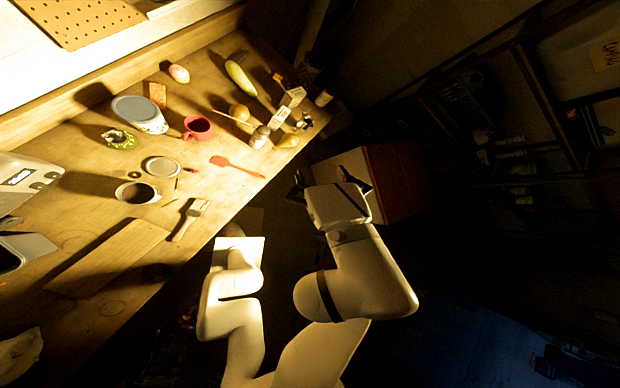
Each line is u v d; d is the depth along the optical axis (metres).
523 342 3.850
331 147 2.004
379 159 1.220
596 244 2.133
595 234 2.000
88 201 0.541
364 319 0.273
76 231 0.527
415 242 2.527
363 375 2.043
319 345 0.264
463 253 3.029
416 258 2.520
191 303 1.389
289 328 1.706
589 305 2.530
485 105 1.349
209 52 0.700
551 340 4.521
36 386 0.483
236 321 0.423
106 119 0.566
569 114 0.907
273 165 0.787
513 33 0.976
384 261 0.205
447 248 2.843
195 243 0.651
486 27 1.001
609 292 2.499
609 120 0.942
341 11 1.028
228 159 0.711
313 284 0.230
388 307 0.174
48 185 0.509
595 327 2.382
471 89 1.075
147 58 0.560
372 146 1.199
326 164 1.604
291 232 1.759
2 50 0.350
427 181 1.430
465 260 3.045
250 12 0.762
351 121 1.715
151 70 0.605
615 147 1.220
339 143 2.053
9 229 0.476
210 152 0.685
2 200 0.422
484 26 1.001
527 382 3.841
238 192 0.721
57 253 0.510
